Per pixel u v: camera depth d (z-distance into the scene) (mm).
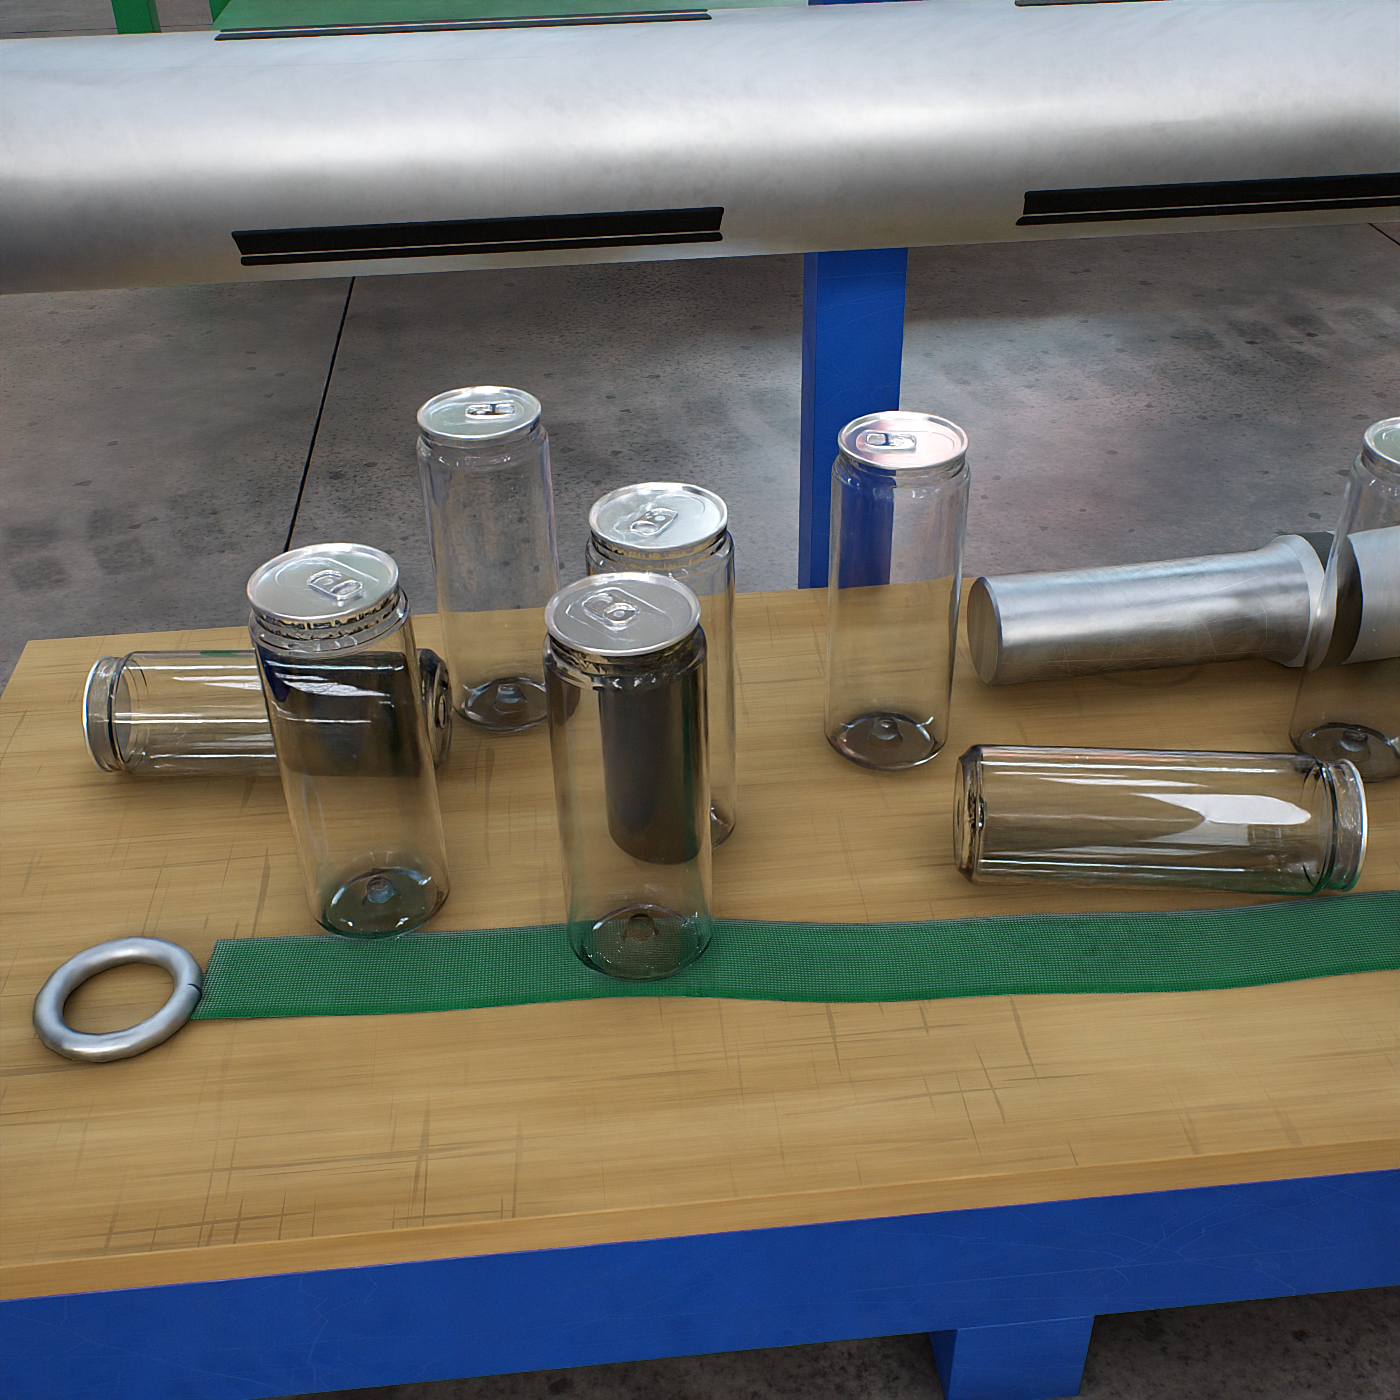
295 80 455
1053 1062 651
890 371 895
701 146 465
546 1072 652
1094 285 1845
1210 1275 657
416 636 935
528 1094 643
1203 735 837
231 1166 616
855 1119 628
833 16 474
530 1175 609
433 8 2162
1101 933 712
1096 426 1528
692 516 682
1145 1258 645
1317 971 690
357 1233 589
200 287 1903
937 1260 632
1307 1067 646
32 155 450
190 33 469
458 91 457
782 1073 649
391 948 714
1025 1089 639
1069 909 727
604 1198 600
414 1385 711
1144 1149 613
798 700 872
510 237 479
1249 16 477
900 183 477
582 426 1552
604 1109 635
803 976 694
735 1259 619
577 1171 610
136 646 932
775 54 465
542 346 1726
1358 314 1753
